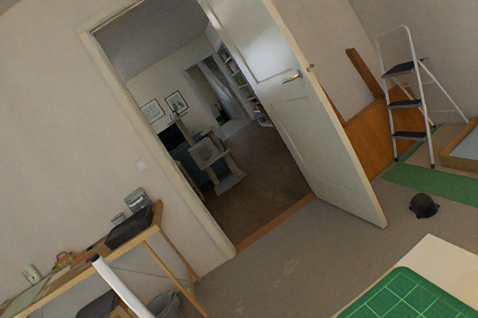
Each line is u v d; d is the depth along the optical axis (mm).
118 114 2129
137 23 4075
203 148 4445
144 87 7454
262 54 1803
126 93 2126
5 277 2038
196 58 7645
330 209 2223
